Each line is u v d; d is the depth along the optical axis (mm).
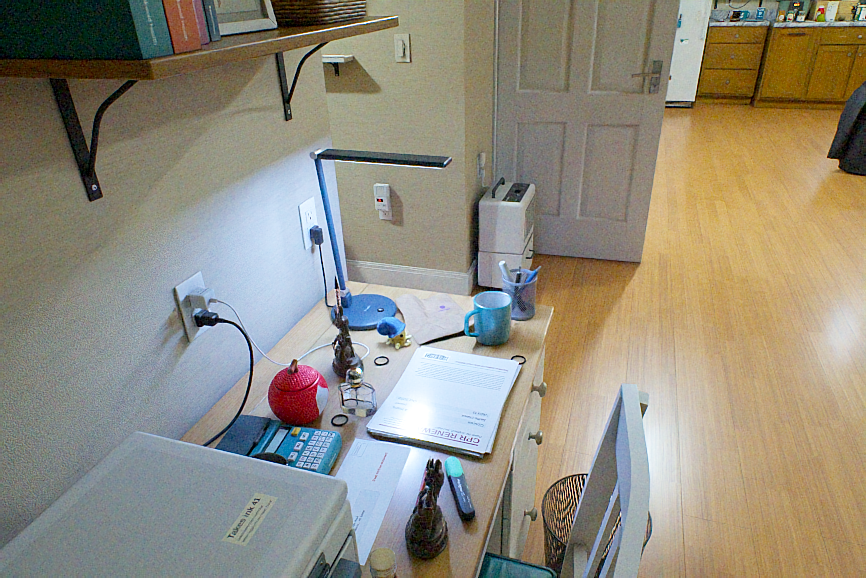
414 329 1366
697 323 2769
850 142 4549
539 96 3073
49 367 816
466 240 2930
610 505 865
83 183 831
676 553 1684
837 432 2097
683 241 3605
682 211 4050
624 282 3155
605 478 955
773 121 6298
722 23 6709
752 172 4766
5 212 731
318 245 1500
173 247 1014
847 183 4457
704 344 2613
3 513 778
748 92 6950
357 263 3169
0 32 663
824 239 3566
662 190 4447
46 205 782
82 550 636
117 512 681
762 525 1759
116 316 915
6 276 742
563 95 3038
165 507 685
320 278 1532
